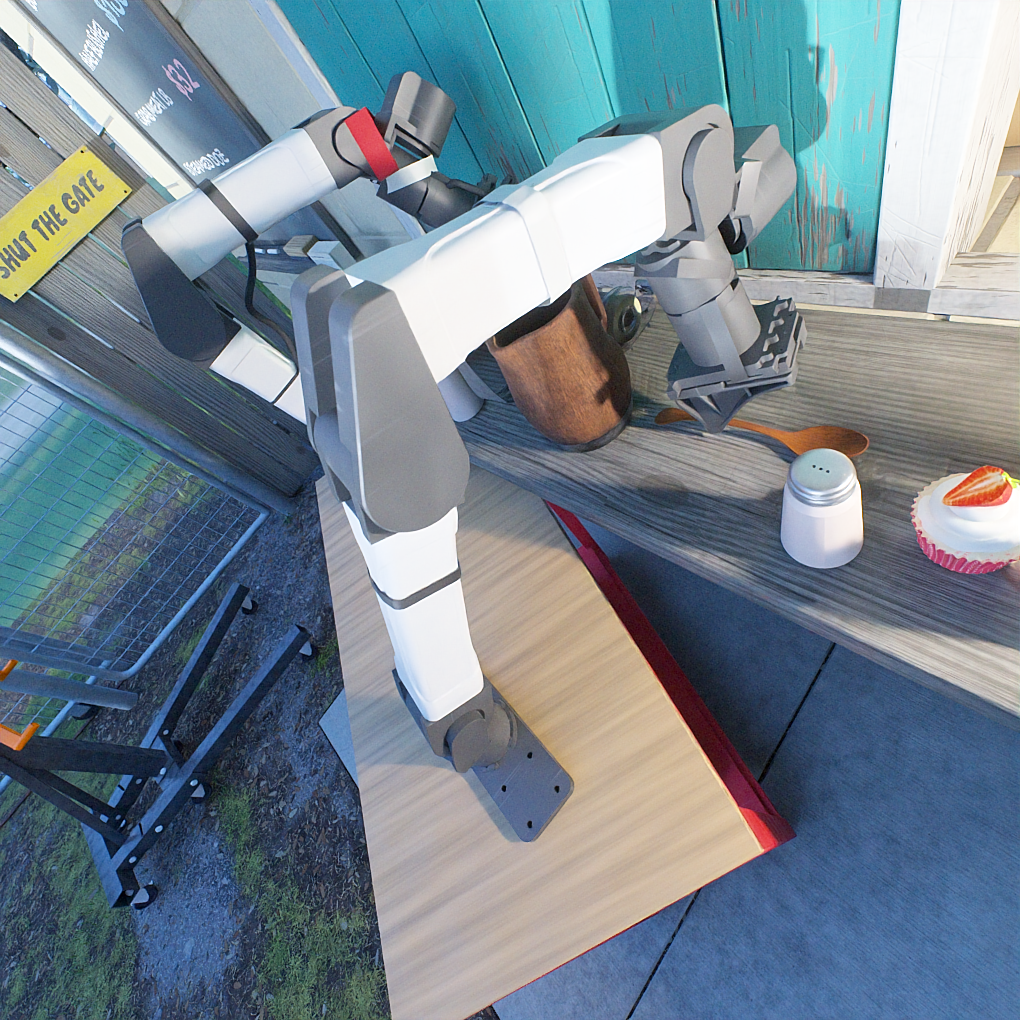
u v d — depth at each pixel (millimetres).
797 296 529
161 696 2241
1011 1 299
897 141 367
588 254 279
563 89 507
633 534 494
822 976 883
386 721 591
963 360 423
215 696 2063
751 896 980
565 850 434
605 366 487
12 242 1567
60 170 1582
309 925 1374
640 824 417
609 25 429
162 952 1554
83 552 3582
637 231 284
